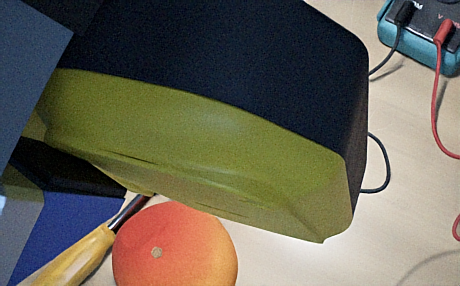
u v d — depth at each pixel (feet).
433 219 1.425
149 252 1.375
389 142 1.534
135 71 0.258
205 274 1.367
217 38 0.255
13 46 0.175
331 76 0.281
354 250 1.443
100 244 1.522
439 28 1.433
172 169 0.267
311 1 1.768
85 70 0.267
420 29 1.505
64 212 0.301
